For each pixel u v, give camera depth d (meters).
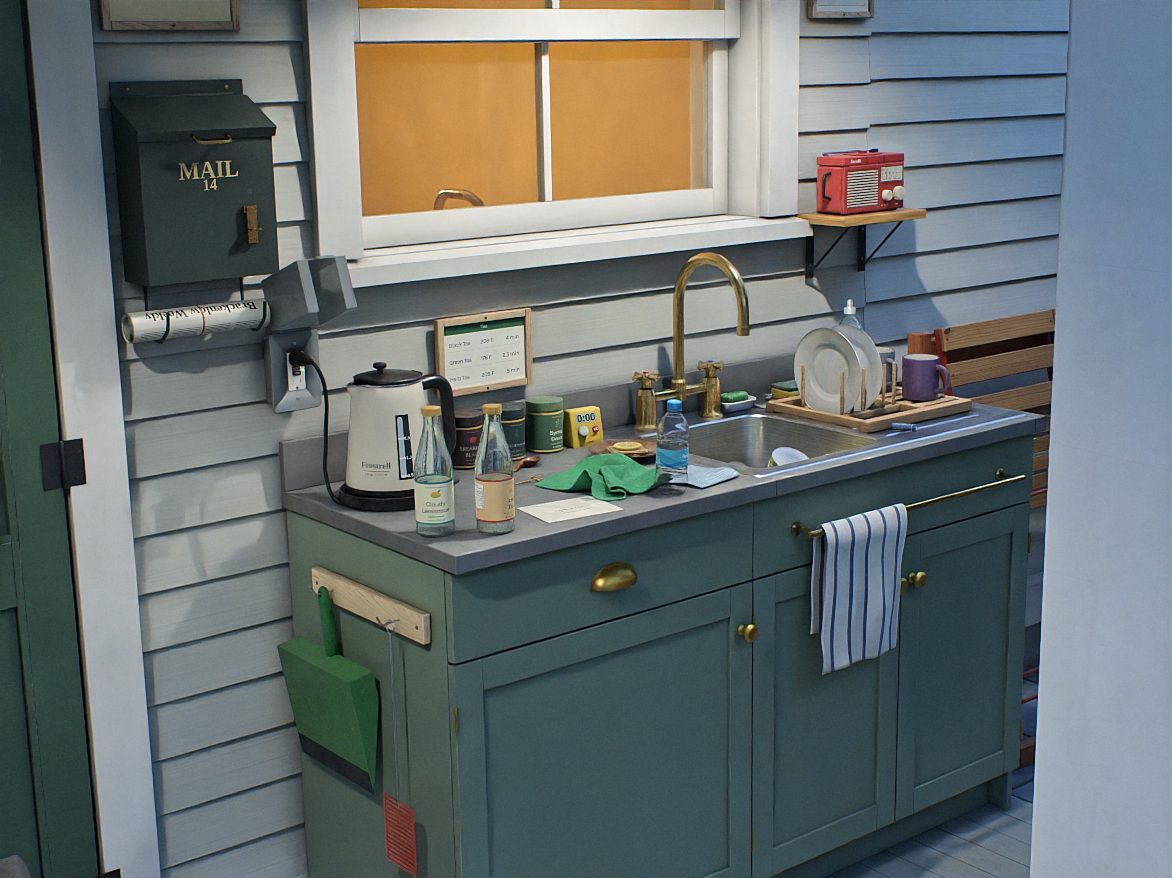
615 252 3.343
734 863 3.148
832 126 3.743
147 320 2.708
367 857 2.970
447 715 2.684
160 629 2.898
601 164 5.041
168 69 2.745
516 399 3.307
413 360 3.139
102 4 2.635
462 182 5.618
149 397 2.816
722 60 3.631
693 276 3.553
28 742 2.756
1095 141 1.011
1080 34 1.008
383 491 2.845
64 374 2.680
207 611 2.952
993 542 3.510
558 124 5.172
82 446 2.717
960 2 3.956
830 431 3.402
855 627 3.154
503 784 2.764
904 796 3.447
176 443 2.862
